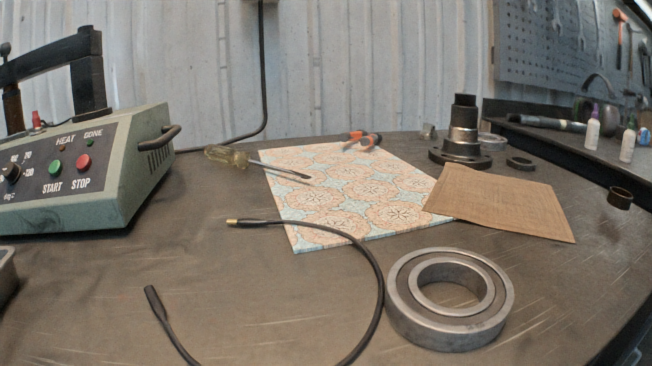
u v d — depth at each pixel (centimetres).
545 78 81.9
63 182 28.0
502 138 63.4
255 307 21.4
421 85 80.2
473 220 31.6
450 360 15.6
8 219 24.9
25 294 18.2
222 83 68.0
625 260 20.1
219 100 71.0
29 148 29.3
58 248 26.7
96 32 35.3
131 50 60.6
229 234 31.6
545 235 27.3
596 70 86.7
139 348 16.3
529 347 15.0
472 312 16.8
